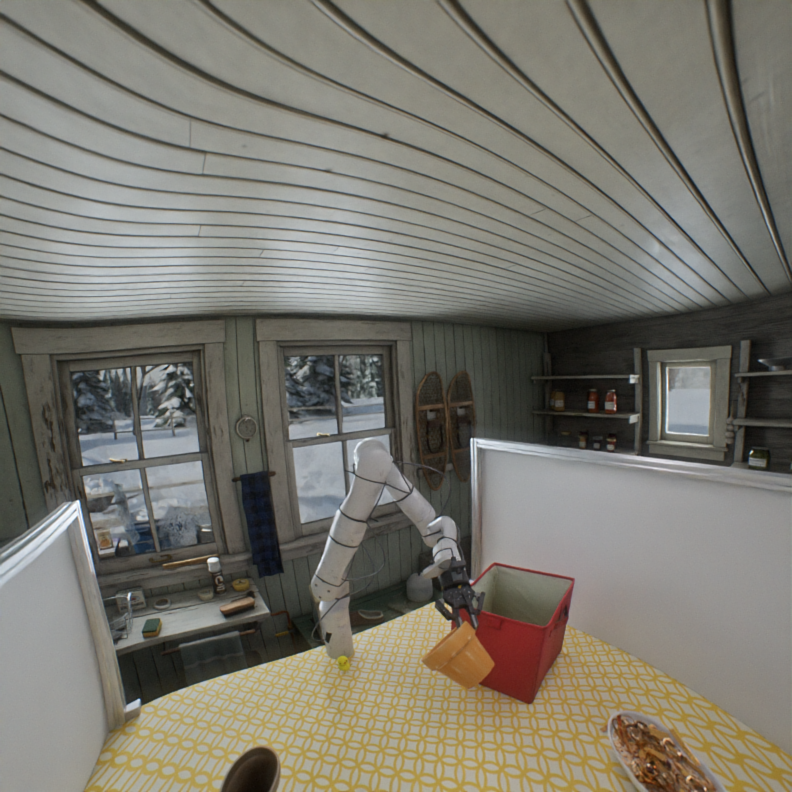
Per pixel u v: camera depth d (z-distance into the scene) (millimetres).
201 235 796
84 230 651
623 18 356
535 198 740
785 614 630
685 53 401
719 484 691
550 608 989
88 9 323
